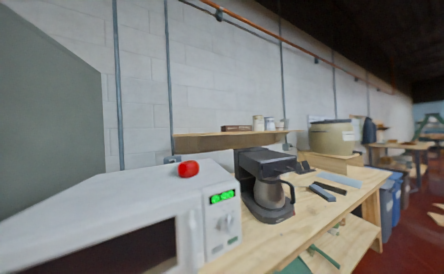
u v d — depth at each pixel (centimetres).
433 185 178.5
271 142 108.8
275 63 114.2
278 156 43.6
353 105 202.0
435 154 369.6
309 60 142.2
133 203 23.4
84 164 44.8
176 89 72.4
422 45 276.9
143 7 65.6
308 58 141.3
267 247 31.5
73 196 26.9
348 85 194.4
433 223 109.2
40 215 20.7
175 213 24.0
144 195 26.4
